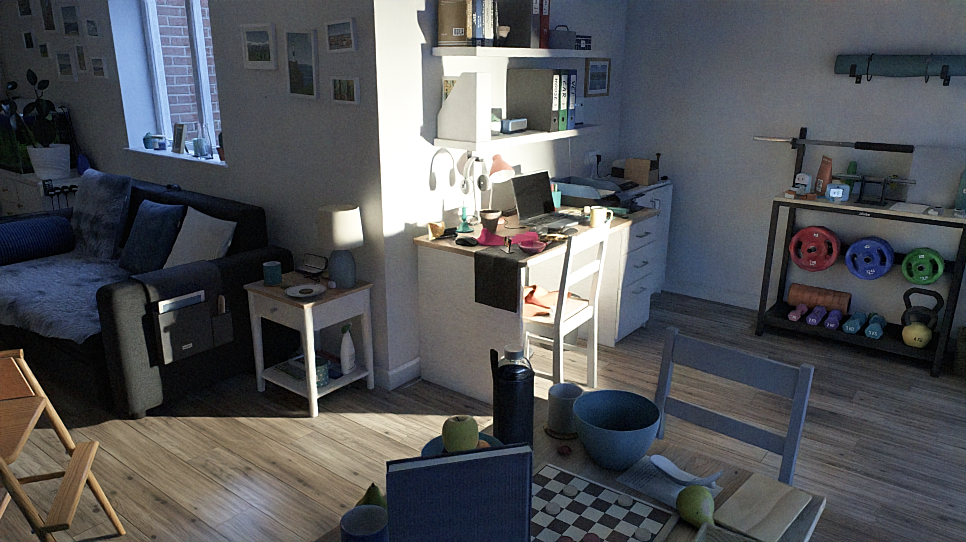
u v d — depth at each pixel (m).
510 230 3.453
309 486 2.611
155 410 3.165
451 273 3.197
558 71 3.533
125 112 4.394
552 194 3.964
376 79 2.954
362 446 2.883
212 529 2.370
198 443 2.897
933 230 3.796
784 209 4.254
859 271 3.872
